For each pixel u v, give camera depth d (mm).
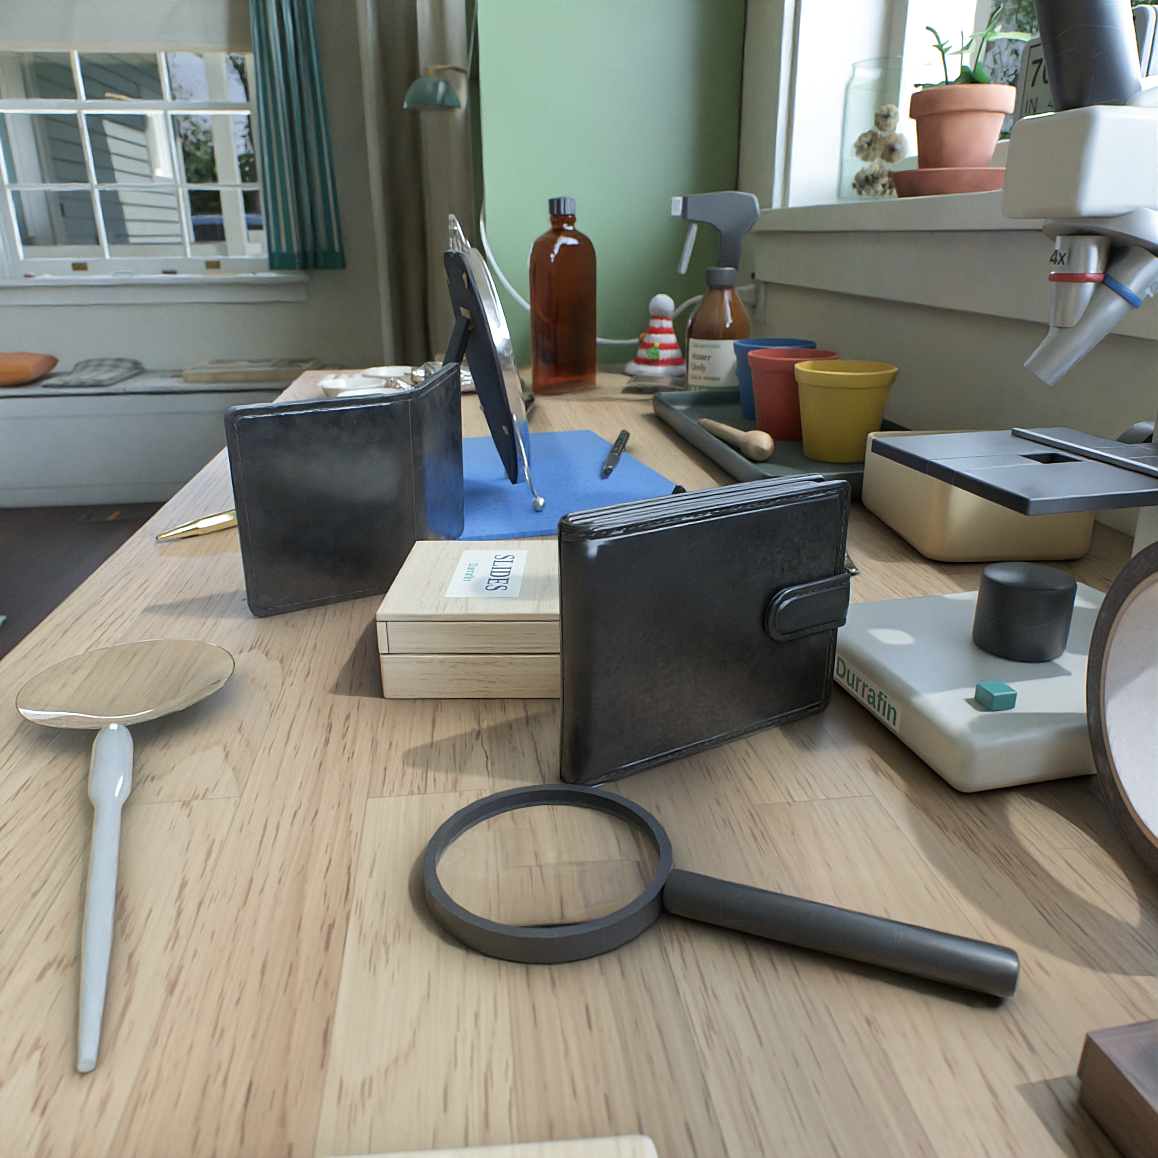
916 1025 223
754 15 1231
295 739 351
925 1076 209
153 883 274
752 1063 213
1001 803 308
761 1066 212
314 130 3601
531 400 999
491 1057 215
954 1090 206
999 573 363
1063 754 313
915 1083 208
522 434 602
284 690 389
